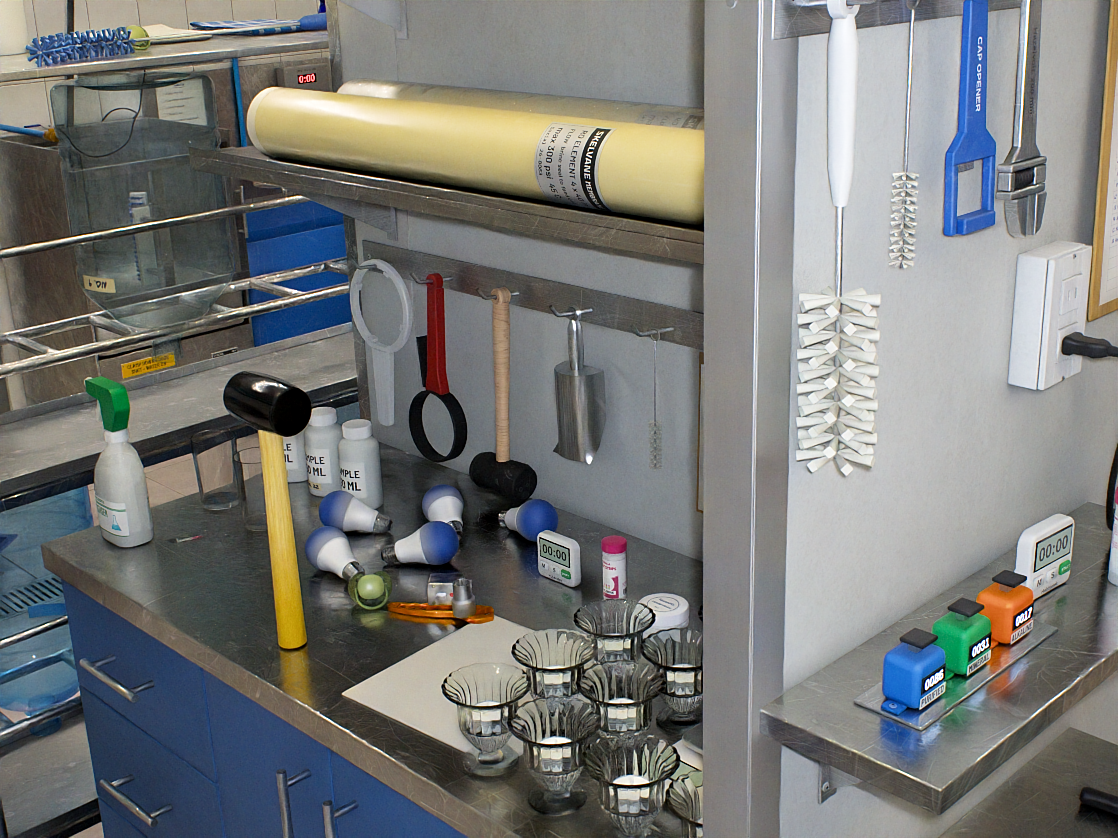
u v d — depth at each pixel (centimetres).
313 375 271.6
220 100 552.8
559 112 176.2
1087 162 127.2
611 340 197.0
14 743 264.7
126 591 192.2
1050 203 123.9
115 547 206.0
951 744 102.6
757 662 106.3
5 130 481.9
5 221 494.9
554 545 188.8
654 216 152.3
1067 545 124.6
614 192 152.8
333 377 270.0
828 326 100.4
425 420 233.4
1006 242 119.9
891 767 100.2
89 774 254.1
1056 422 134.5
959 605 111.0
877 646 116.5
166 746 199.0
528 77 195.3
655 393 188.0
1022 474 131.8
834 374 97.8
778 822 113.7
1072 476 139.8
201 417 250.4
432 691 164.1
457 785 146.6
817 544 109.2
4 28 224.0
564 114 175.5
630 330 193.2
